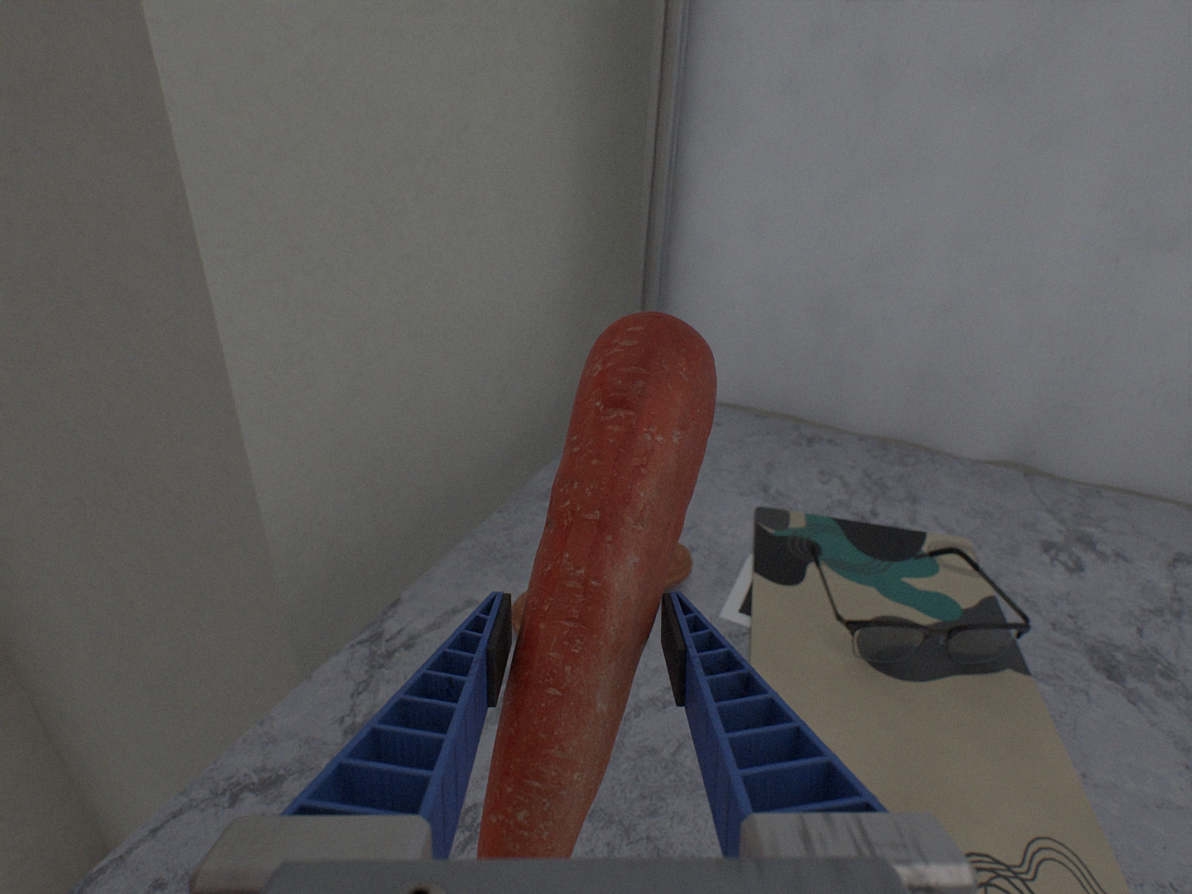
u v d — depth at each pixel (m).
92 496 0.602
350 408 0.551
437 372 0.645
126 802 0.960
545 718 0.149
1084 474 0.762
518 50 0.636
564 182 0.774
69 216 0.445
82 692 0.842
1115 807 0.406
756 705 0.124
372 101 0.493
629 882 0.068
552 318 0.829
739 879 0.069
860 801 0.096
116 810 1.001
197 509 0.531
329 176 0.475
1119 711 0.472
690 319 0.885
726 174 0.793
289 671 0.577
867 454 0.803
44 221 0.459
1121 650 0.526
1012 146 0.668
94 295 0.470
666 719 0.448
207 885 0.079
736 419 0.874
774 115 0.752
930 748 0.433
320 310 0.497
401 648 0.494
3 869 0.983
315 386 0.511
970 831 0.385
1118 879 0.364
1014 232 0.694
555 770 0.146
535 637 0.157
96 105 0.389
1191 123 0.607
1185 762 0.437
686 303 0.878
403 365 0.597
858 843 0.085
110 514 0.601
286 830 0.087
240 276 0.431
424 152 0.555
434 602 0.539
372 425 0.580
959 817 0.392
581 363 0.940
